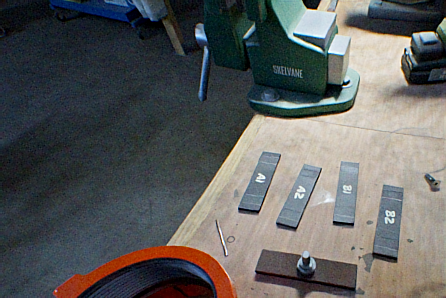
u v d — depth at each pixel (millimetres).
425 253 276
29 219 1366
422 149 368
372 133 388
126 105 1896
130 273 193
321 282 249
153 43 2379
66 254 1263
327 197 318
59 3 2355
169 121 1821
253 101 401
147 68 2164
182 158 1629
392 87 454
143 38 2394
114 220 1368
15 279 1200
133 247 1283
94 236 1316
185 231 287
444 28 436
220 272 186
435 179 336
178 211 1404
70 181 1504
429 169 346
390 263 268
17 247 1282
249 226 292
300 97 409
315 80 391
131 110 1868
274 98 403
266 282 255
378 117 409
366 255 273
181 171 1568
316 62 372
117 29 2473
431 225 296
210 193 318
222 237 281
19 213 1384
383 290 252
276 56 380
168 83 2067
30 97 1894
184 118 1846
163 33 2483
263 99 401
